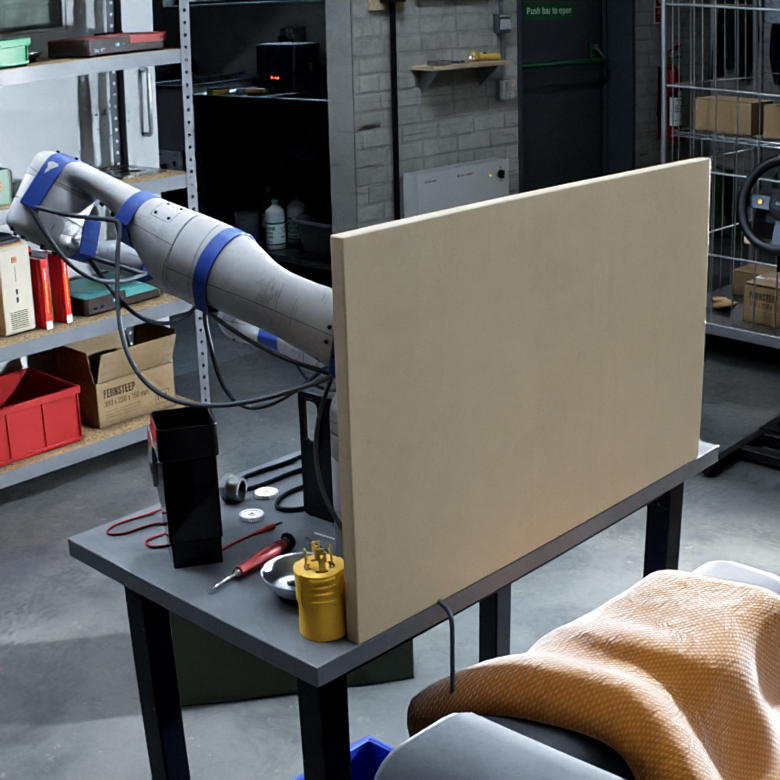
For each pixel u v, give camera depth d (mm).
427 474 1315
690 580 1596
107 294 3716
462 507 1371
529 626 2817
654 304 1584
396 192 5129
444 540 1360
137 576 1449
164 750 1598
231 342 5041
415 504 1311
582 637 1456
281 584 1401
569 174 6375
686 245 1617
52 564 3152
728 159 6957
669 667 1392
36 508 3495
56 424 3651
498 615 2099
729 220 6831
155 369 3929
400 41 5029
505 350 1371
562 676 1328
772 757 1424
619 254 1501
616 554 3150
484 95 5484
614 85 6398
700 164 1606
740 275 4896
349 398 1206
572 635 1467
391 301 1222
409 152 5207
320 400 1537
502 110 5594
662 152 4506
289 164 6301
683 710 1347
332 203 5141
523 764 980
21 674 2629
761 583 1612
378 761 1898
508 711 1334
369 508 1259
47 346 3511
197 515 1451
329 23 4895
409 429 1280
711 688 1382
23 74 3257
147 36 3614
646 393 1613
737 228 6790
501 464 1408
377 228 1191
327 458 1556
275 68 5724
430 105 5241
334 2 4847
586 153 6450
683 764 1268
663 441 1672
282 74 5701
